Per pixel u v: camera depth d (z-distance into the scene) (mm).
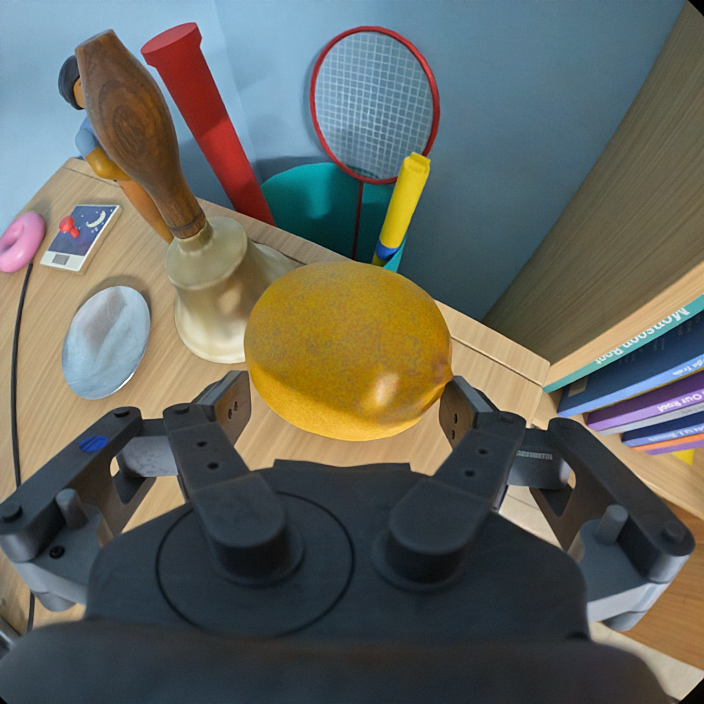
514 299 472
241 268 148
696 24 69
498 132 335
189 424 82
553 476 80
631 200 175
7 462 158
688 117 101
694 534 359
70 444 64
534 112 284
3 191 225
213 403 98
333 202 569
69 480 52
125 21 224
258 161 629
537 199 386
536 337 297
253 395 176
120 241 221
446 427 123
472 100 315
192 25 122
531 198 391
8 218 247
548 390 331
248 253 151
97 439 68
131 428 79
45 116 223
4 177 217
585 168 302
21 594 122
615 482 54
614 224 198
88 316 194
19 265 212
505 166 373
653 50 137
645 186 156
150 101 71
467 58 269
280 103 460
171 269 142
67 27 171
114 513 65
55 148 260
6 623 108
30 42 147
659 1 92
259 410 173
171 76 139
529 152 334
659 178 137
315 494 60
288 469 68
